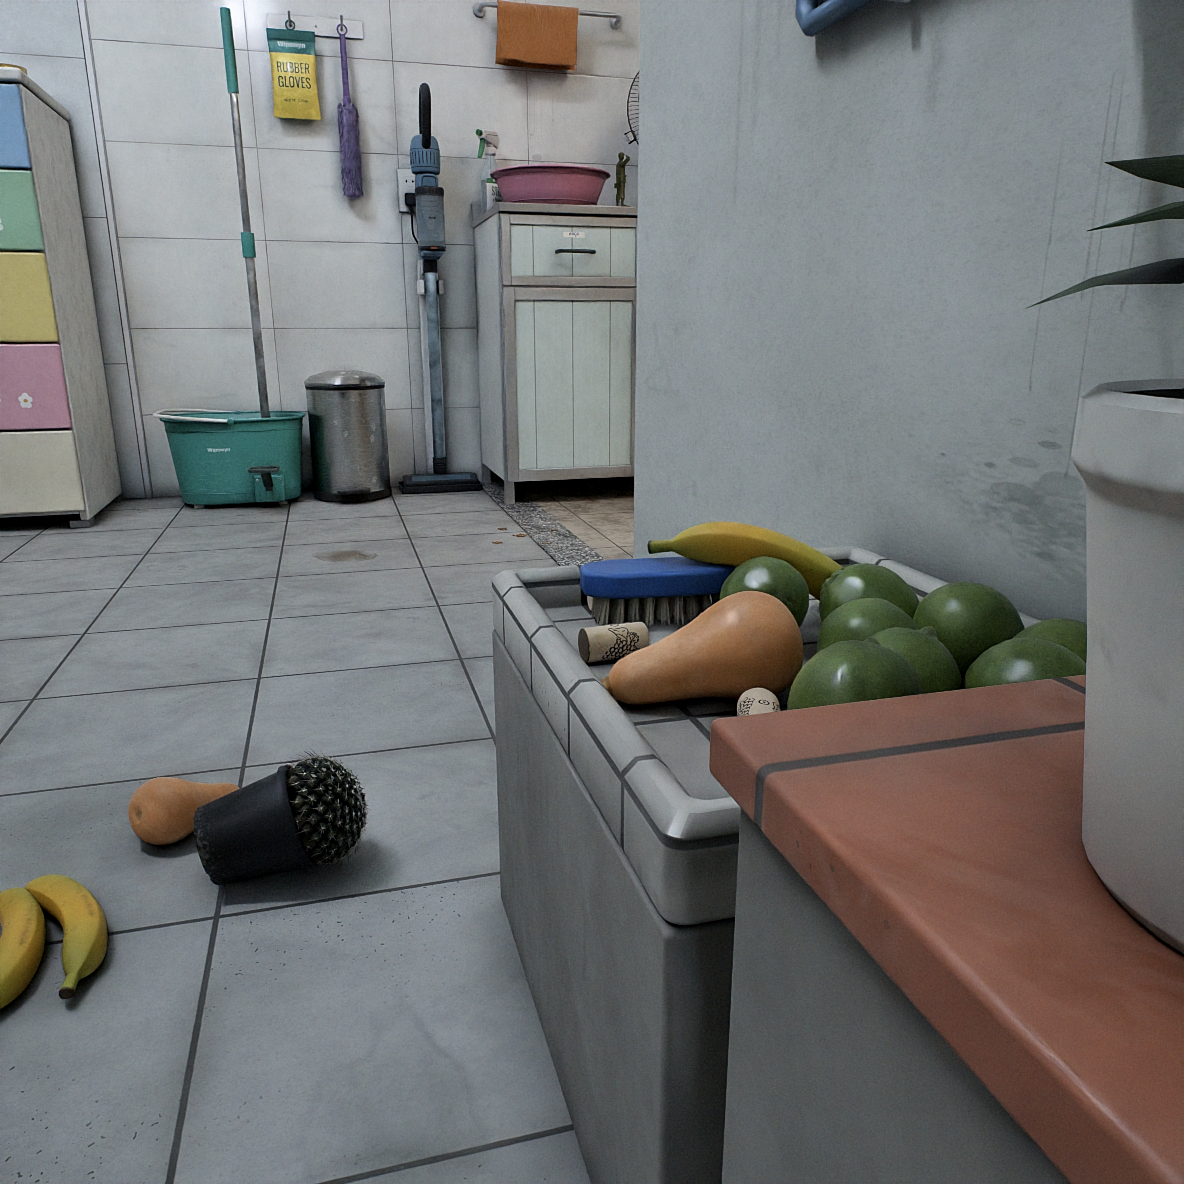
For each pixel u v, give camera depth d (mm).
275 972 741
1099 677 192
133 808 905
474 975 738
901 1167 218
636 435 1466
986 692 312
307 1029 681
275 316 2786
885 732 281
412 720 1218
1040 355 627
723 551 691
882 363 805
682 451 1279
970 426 701
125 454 2770
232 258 2713
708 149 1119
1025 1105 162
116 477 2724
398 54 2686
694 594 694
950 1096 197
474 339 2962
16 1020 690
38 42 2445
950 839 222
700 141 1140
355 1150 581
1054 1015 165
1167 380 218
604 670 612
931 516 755
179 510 2627
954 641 566
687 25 1151
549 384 2610
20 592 1811
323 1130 595
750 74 1000
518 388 2590
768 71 961
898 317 777
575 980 553
